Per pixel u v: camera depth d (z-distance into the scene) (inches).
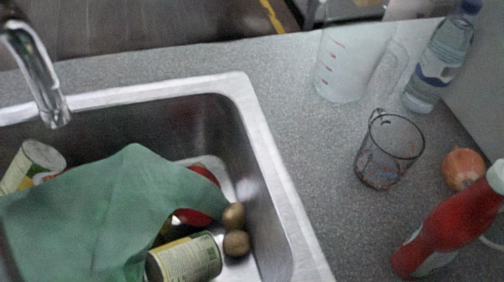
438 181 22.79
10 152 23.23
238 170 26.70
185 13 92.01
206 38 86.75
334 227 20.01
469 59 23.78
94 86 24.43
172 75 25.93
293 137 23.66
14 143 22.86
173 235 25.64
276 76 27.15
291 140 23.49
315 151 23.15
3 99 22.82
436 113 26.64
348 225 20.18
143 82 25.18
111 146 26.01
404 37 32.29
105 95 23.91
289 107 25.31
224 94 25.39
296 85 26.79
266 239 22.70
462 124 25.42
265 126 23.76
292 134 23.81
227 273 24.45
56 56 77.35
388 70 29.10
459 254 19.78
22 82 23.92
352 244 19.51
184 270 20.91
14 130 22.19
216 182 25.45
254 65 27.63
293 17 96.41
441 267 17.72
